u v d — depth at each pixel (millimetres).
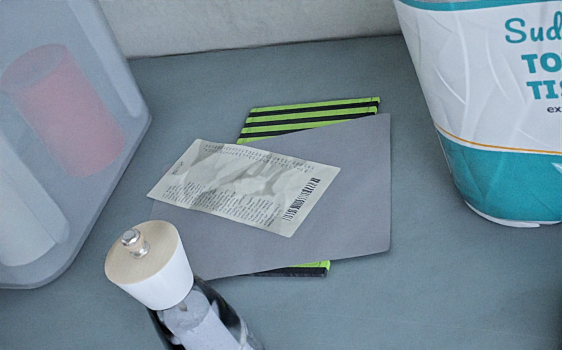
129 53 932
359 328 551
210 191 701
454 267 557
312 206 642
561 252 534
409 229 595
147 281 470
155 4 862
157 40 901
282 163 690
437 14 451
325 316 569
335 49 786
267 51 828
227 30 854
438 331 527
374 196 629
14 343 667
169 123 804
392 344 533
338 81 750
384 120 683
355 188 639
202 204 693
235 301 610
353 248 598
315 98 745
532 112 477
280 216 647
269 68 805
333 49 788
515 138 496
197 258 649
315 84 759
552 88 459
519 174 517
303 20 810
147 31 896
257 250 631
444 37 461
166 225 495
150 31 894
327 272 596
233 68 829
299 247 617
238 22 841
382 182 636
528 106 474
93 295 672
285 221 641
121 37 917
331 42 797
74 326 655
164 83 858
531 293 521
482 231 570
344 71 757
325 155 679
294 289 596
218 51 882
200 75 843
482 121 496
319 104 730
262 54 827
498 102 480
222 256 640
